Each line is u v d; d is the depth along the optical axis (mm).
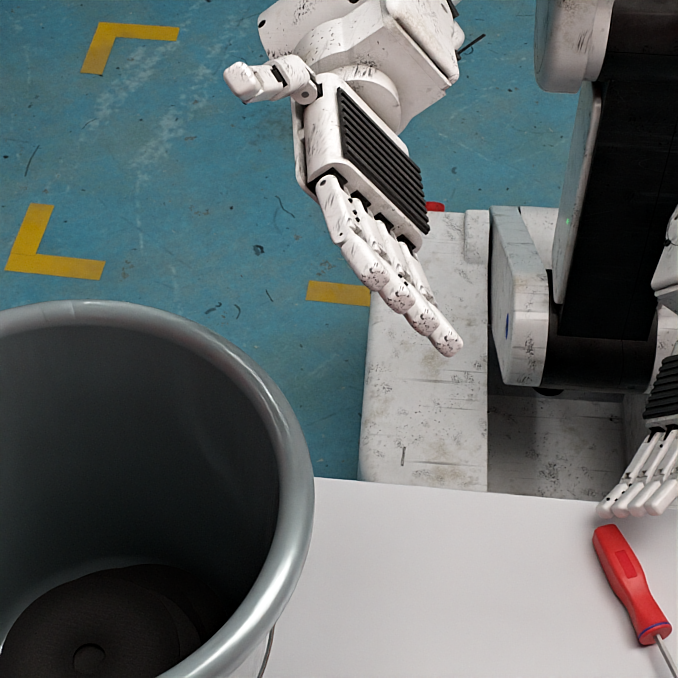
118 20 2680
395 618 963
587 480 1723
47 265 2249
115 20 2680
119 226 2310
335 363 2119
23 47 2623
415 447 1561
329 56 716
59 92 2537
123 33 2652
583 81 1245
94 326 800
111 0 2722
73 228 2306
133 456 891
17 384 825
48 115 2494
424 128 2478
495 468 1734
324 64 719
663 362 1045
